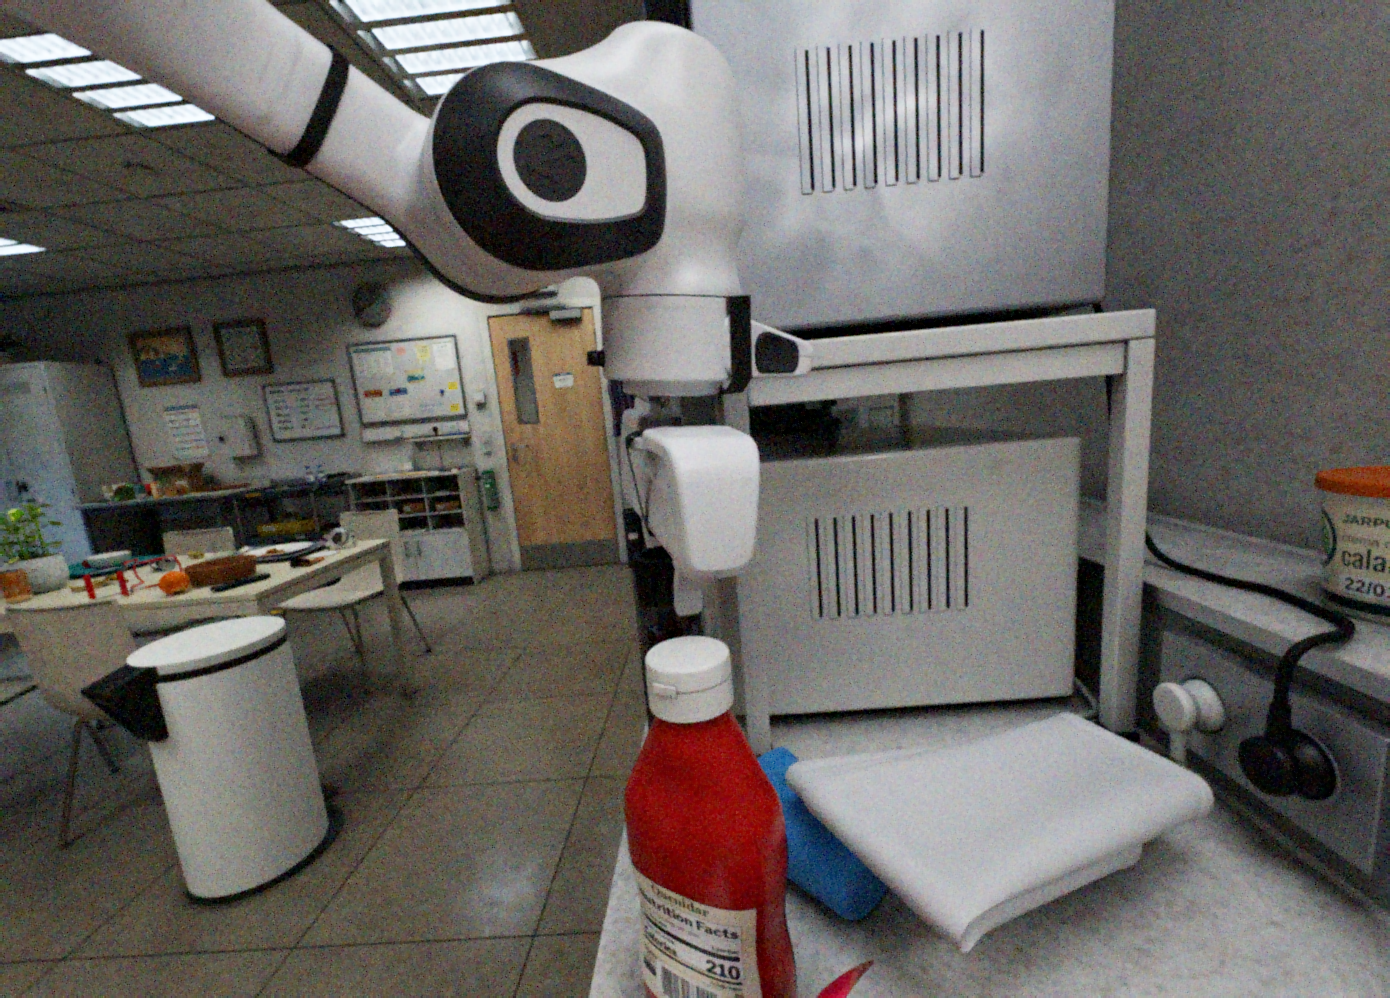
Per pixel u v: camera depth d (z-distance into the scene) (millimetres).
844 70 451
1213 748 413
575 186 264
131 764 2314
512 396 4592
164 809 1999
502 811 1833
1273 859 370
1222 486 601
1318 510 507
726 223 319
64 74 2077
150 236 3578
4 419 4232
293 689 1686
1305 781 337
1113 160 719
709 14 448
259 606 1872
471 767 2087
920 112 456
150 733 1442
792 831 366
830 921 353
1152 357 445
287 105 298
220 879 1552
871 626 545
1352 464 477
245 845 1562
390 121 326
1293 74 499
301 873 1643
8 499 4338
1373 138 444
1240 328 567
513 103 244
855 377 458
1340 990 290
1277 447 539
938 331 446
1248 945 317
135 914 1548
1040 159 459
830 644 549
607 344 342
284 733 1633
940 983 311
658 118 289
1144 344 443
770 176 467
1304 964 304
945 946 331
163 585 1900
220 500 4285
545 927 1397
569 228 267
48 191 2878
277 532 4374
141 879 1675
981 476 518
